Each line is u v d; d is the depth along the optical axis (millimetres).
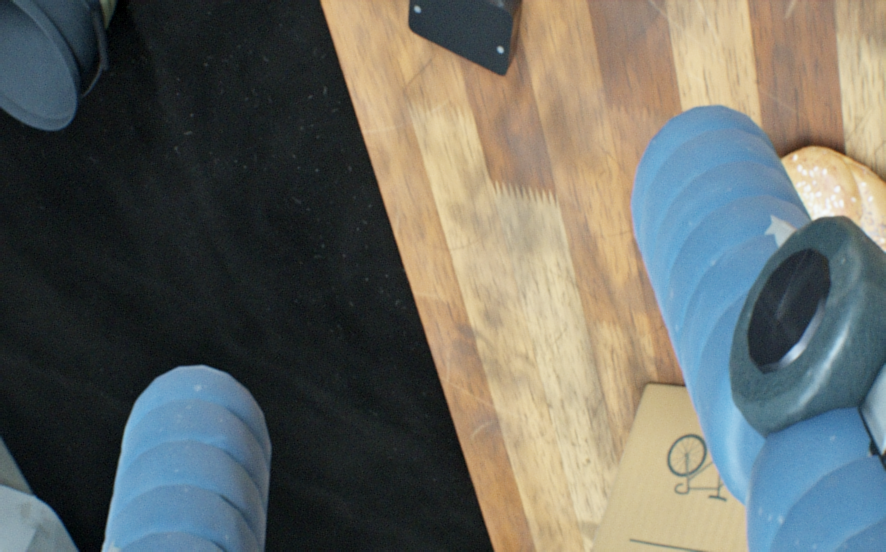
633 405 943
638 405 941
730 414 124
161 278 2905
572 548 1082
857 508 105
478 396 1014
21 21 2403
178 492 144
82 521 3842
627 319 893
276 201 2575
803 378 113
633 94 777
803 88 724
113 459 3520
